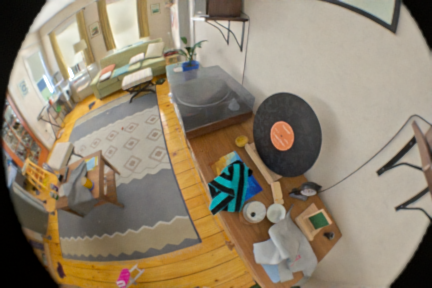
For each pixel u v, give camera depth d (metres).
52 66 1.072
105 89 2.077
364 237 0.229
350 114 0.287
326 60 0.297
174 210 1.109
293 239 0.330
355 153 0.296
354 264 0.227
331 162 0.399
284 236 0.339
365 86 0.212
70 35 1.027
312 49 0.323
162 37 2.633
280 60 0.472
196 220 1.074
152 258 0.771
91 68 2.026
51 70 1.104
